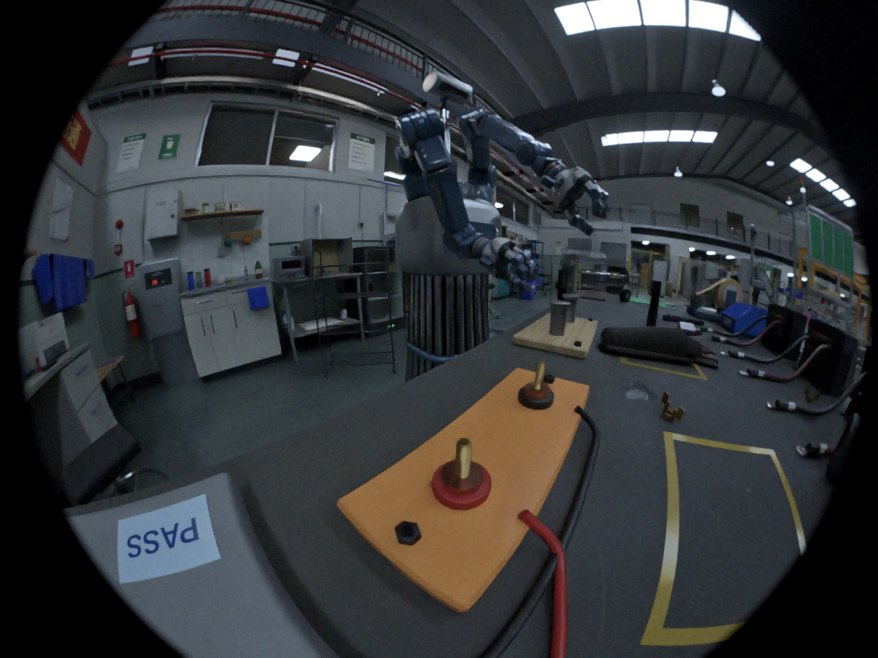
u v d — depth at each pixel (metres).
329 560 0.057
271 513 0.071
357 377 1.845
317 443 0.128
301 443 0.125
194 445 0.774
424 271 0.818
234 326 1.615
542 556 0.060
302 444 0.124
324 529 0.071
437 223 0.717
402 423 0.156
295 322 2.535
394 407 0.175
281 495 0.083
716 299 0.421
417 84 2.325
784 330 0.136
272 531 0.062
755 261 2.706
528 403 0.147
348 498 0.080
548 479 0.089
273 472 0.097
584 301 0.654
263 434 1.050
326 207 2.553
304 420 1.246
